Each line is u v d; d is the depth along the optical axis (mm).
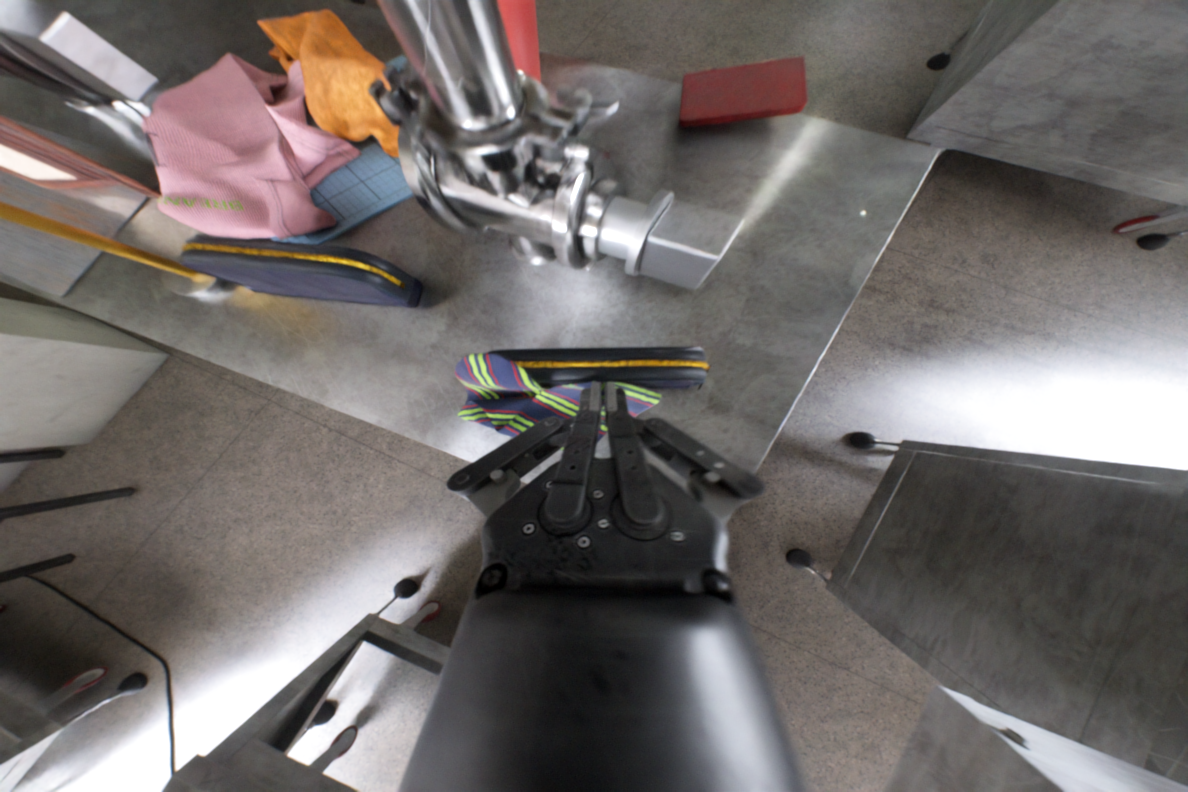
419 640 741
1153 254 937
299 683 576
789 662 831
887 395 915
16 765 718
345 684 873
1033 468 525
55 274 267
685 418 227
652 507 75
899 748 793
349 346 246
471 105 121
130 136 285
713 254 163
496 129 133
